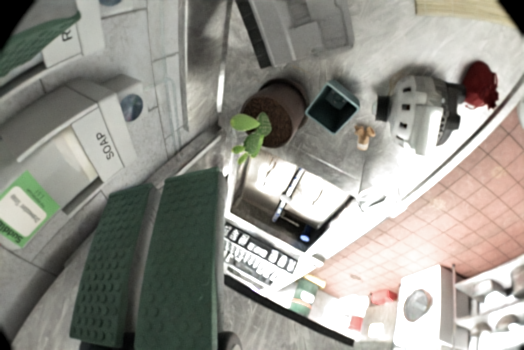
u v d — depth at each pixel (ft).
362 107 1.476
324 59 1.331
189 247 0.208
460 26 0.793
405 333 5.845
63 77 0.672
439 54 0.978
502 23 0.598
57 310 0.804
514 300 3.704
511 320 2.909
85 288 0.197
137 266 0.222
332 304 12.057
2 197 0.421
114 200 0.281
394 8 0.927
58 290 0.867
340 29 1.112
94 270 0.214
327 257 3.478
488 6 0.590
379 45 1.128
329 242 3.123
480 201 4.039
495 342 3.557
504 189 3.486
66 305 0.841
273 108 1.402
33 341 0.641
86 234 1.250
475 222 4.467
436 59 1.008
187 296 0.176
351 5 1.027
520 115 2.343
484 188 3.788
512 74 0.762
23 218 0.528
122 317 0.179
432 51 0.989
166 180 0.282
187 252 0.208
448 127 0.918
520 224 3.658
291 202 3.417
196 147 1.998
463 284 5.030
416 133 0.969
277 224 3.750
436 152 1.416
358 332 10.349
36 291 0.902
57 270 1.064
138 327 0.165
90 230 1.277
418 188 1.683
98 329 0.167
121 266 0.208
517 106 2.353
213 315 0.167
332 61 1.339
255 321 1.076
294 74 1.529
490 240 4.515
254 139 1.351
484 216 4.207
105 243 0.237
